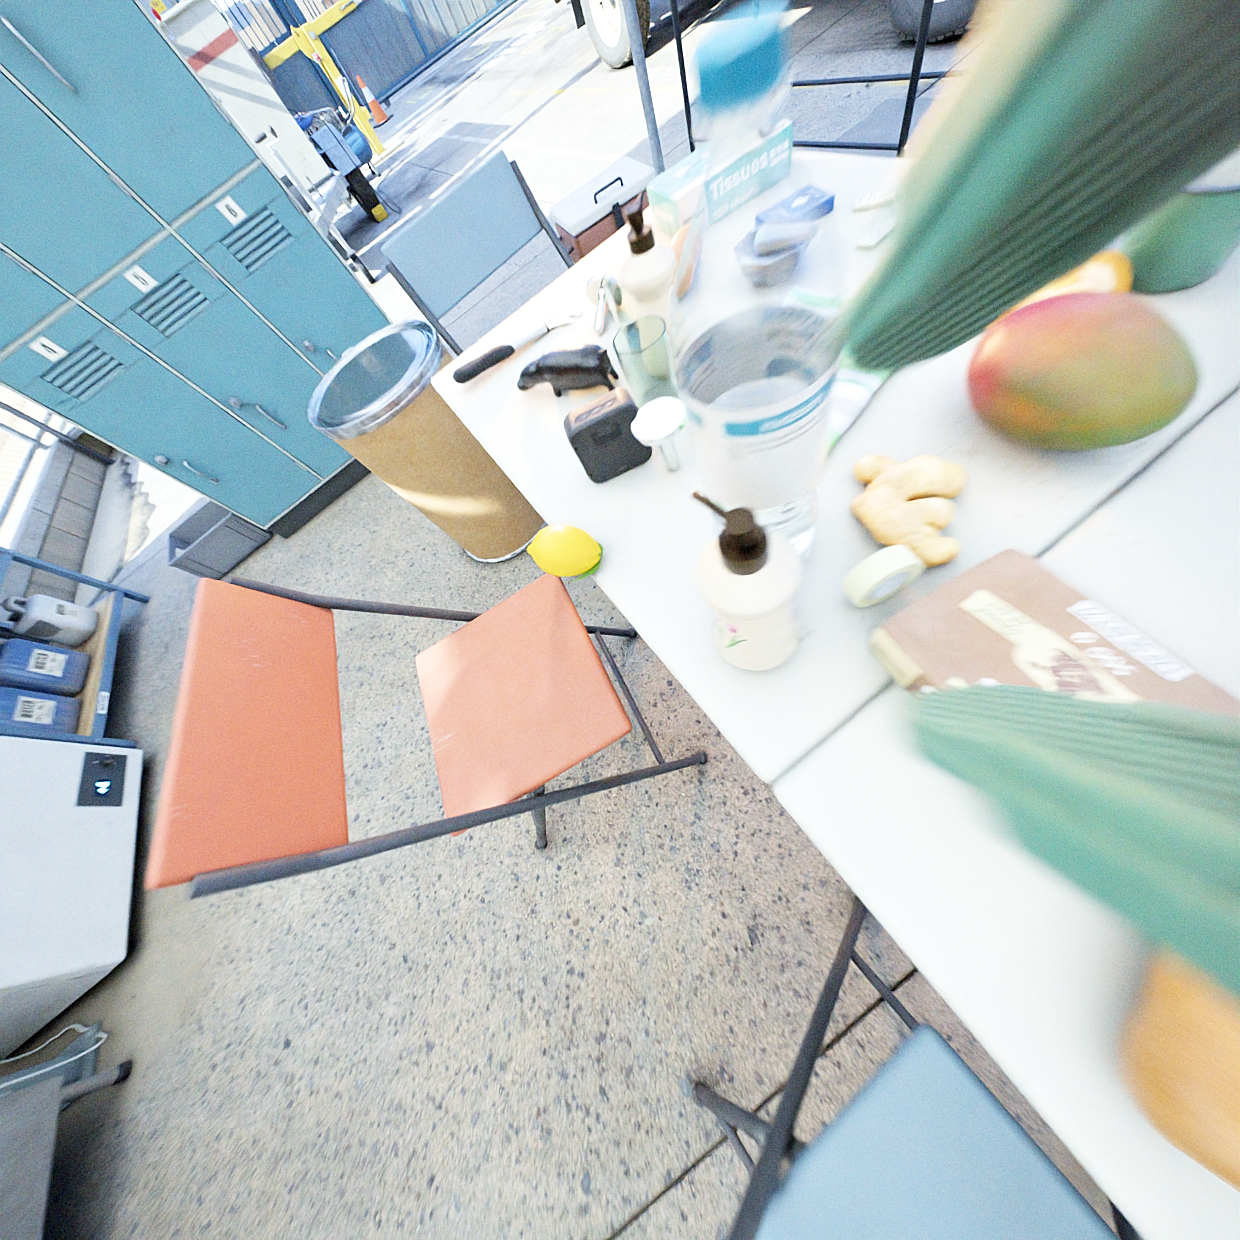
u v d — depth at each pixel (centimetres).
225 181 133.3
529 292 246.8
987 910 25.5
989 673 26.7
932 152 5.1
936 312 7.0
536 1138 83.8
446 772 73.1
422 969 104.4
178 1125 107.0
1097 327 29.2
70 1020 131.1
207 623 53.9
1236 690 26.2
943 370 43.2
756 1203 38.7
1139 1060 19.5
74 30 106.3
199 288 144.3
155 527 273.8
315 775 52.4
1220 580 28.7
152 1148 106.6
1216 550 29.5
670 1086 80.8
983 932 25.2
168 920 135.5
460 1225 81.9
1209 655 27.3
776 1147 42.9
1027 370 31.5
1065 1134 21.4
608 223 193.0
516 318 78.4
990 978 24.3
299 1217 90.7
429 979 102.9
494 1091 89.2
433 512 133.1
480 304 261.4
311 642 63.7
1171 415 28.8
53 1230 105.8
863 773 30.5
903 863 27.7
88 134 116.0
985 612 28.2
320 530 207.6
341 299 165.9
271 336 161.7
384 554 182.5
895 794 29.4
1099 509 33.3
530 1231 78.4
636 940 92.7
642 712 114.7
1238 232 34.6
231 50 292.4
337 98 697.8
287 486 197.1
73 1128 115.6
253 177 135.7
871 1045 74.8
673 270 46.9
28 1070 115.0
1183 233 35.4
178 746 44.0
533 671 76.3
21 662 174.7
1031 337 31.5
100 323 137.6
